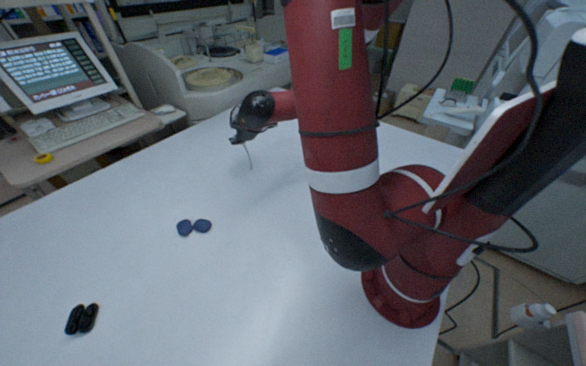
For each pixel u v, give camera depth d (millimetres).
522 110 203
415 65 2737
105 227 730
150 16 1480
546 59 1003
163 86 1318
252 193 848
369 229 302
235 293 589
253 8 2033
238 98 1415
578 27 906
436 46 2515
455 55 2463
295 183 891
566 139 225
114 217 759
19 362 481
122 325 533
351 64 226
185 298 578
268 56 1672
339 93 235
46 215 761
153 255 662
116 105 1289
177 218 760
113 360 486
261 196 838
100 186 864
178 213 775
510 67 1341
